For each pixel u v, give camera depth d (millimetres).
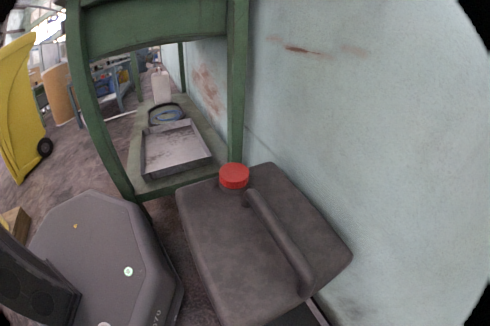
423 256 114
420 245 123
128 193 470
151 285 244
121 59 1731
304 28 220
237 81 410
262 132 475
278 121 392
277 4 240
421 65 85
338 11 147
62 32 552
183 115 901
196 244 237
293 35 250
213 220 270
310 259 216
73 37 158
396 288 150
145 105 1143
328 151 278
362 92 181
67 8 98
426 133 109
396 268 160
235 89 423
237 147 554
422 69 86
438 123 90
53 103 1288
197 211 282
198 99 1114
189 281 457
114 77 1249
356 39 151
